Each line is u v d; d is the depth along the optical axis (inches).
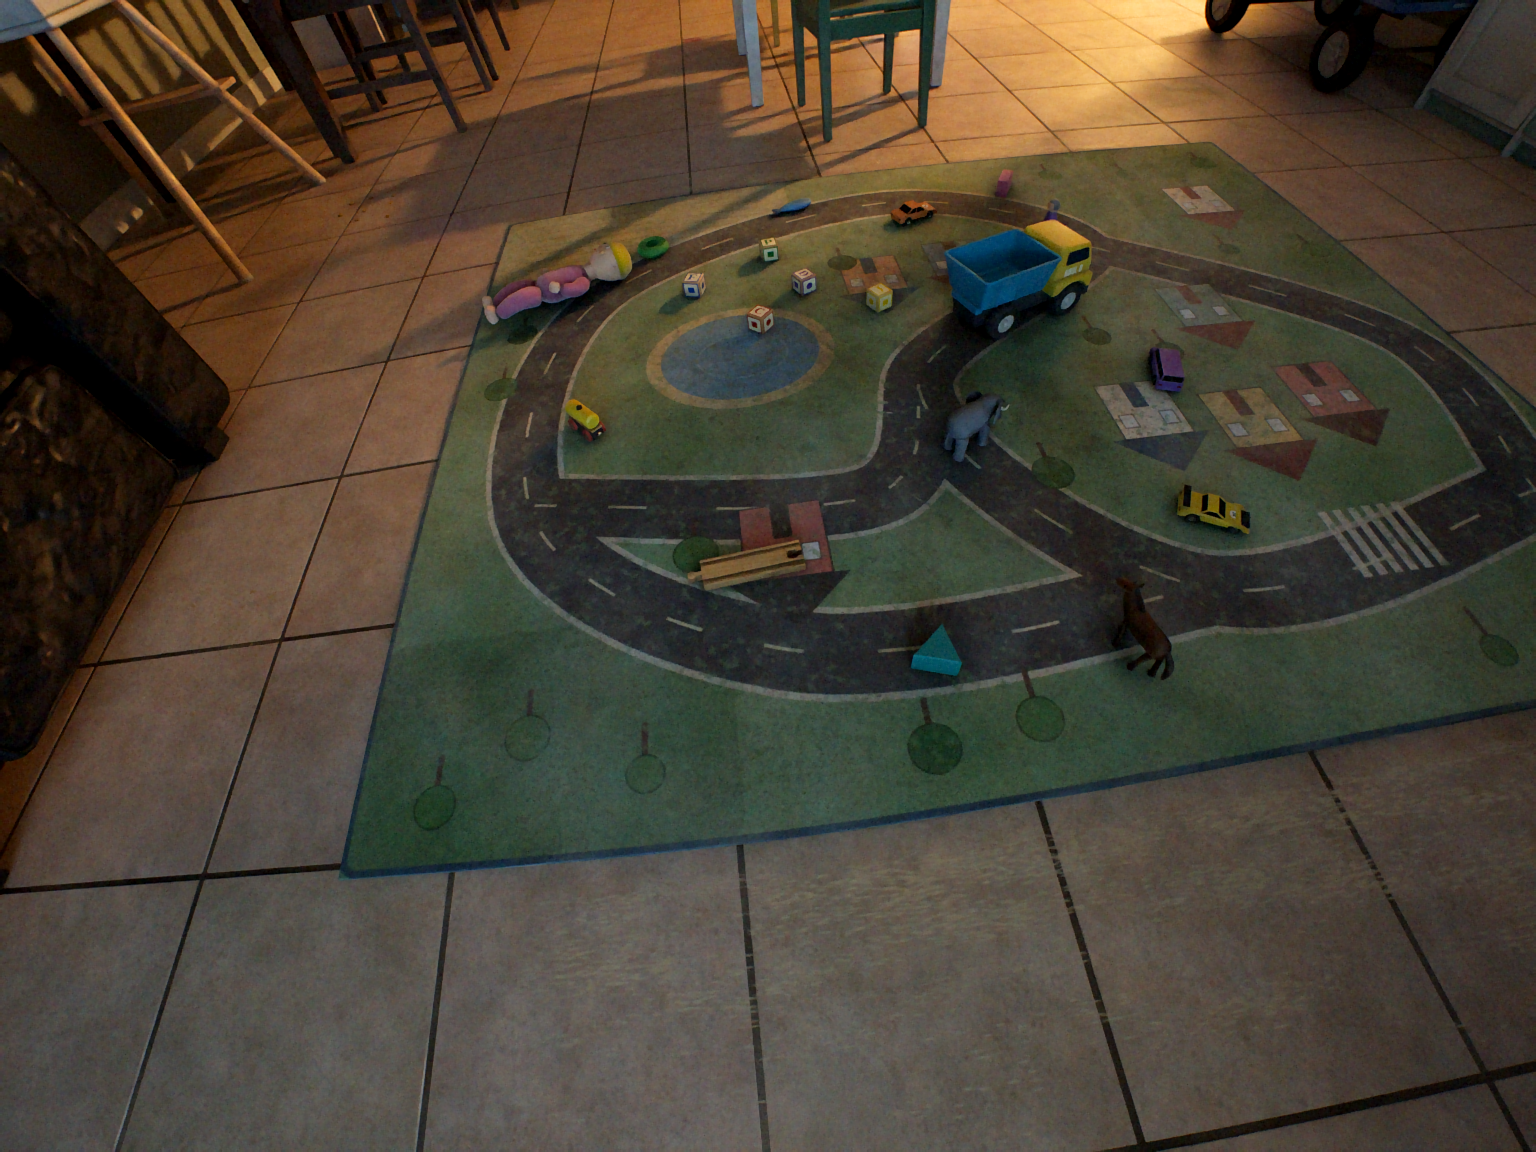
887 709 27.50
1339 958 20.57
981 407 33.72
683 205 55.53
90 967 23.72
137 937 24.31
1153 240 46.73
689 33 89.67
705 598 31.55
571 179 62.12
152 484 34.26
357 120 82.42
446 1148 19.77
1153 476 33.46
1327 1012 19.73
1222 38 73.74
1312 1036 19.41
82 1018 22.63
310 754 28.65
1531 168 50.68
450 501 36.93
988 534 32.24
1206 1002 20.34
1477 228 45.70
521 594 32.64
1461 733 24.42
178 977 23.34
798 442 37.04
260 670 31.59
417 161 70.08
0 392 28.61
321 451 41.20
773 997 21.82
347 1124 20.30
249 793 27.72
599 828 25.58
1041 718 26.59
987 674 27.97
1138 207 49.74
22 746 26.16
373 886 25.01
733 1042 21.10
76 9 44.99
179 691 31.25
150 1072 21.46
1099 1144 18.48
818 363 40.97
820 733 27.16
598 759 27.29
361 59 77.98
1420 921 20.87
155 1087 21.18
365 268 55.75
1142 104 62.60
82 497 30.08
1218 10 73.75
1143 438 35.08
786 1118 19.70
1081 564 30.74
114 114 47.47
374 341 48.32
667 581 32.32
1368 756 24.36
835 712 27.64
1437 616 27.26
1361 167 52.27
